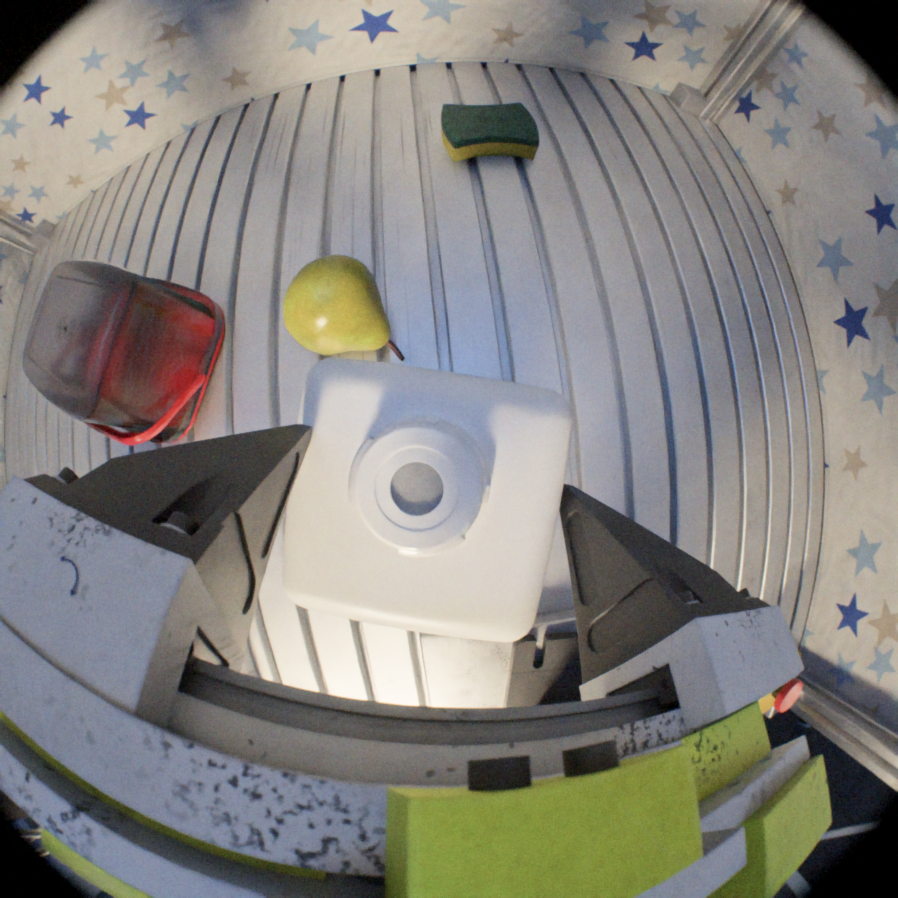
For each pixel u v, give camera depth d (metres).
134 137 0.211
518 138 0.226
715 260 0.252
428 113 0.252
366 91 0.252
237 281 0.266
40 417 0.255
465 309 0.253
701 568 0.072
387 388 0.097
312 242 0.253
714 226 0.251
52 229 0.252
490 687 0.236
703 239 0.252
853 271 0.154
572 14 0.154
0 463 0.246
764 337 0.251
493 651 0.236
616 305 0.252
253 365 0.254
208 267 0.254
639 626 0.062
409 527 0.079
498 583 0.097
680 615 0.052
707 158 0.252
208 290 0.254
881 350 0.145
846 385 0.206
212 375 0.254
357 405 0.097
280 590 0.254
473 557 0.097
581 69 0.246
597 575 0.081
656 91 0.251
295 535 0.098
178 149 0.254
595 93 0.257
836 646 0.187
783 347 0.251
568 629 0.236
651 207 0.262
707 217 0.251
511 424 0.097
